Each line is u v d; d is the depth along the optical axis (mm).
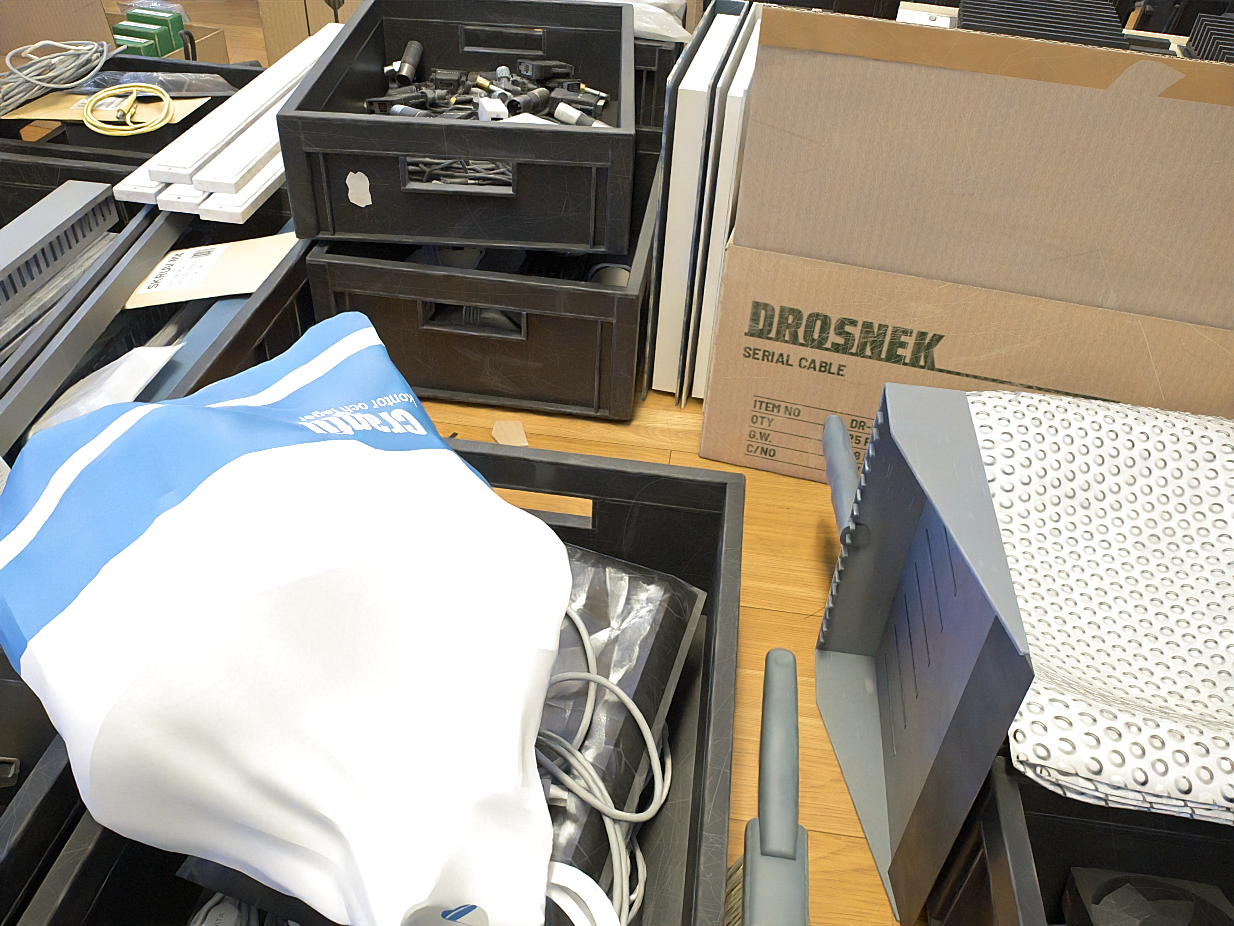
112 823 395
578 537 724
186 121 1311
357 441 469
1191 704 571
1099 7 806
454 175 923
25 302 903
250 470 424
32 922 424
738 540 630
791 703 623
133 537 418
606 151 844
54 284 930
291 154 846
